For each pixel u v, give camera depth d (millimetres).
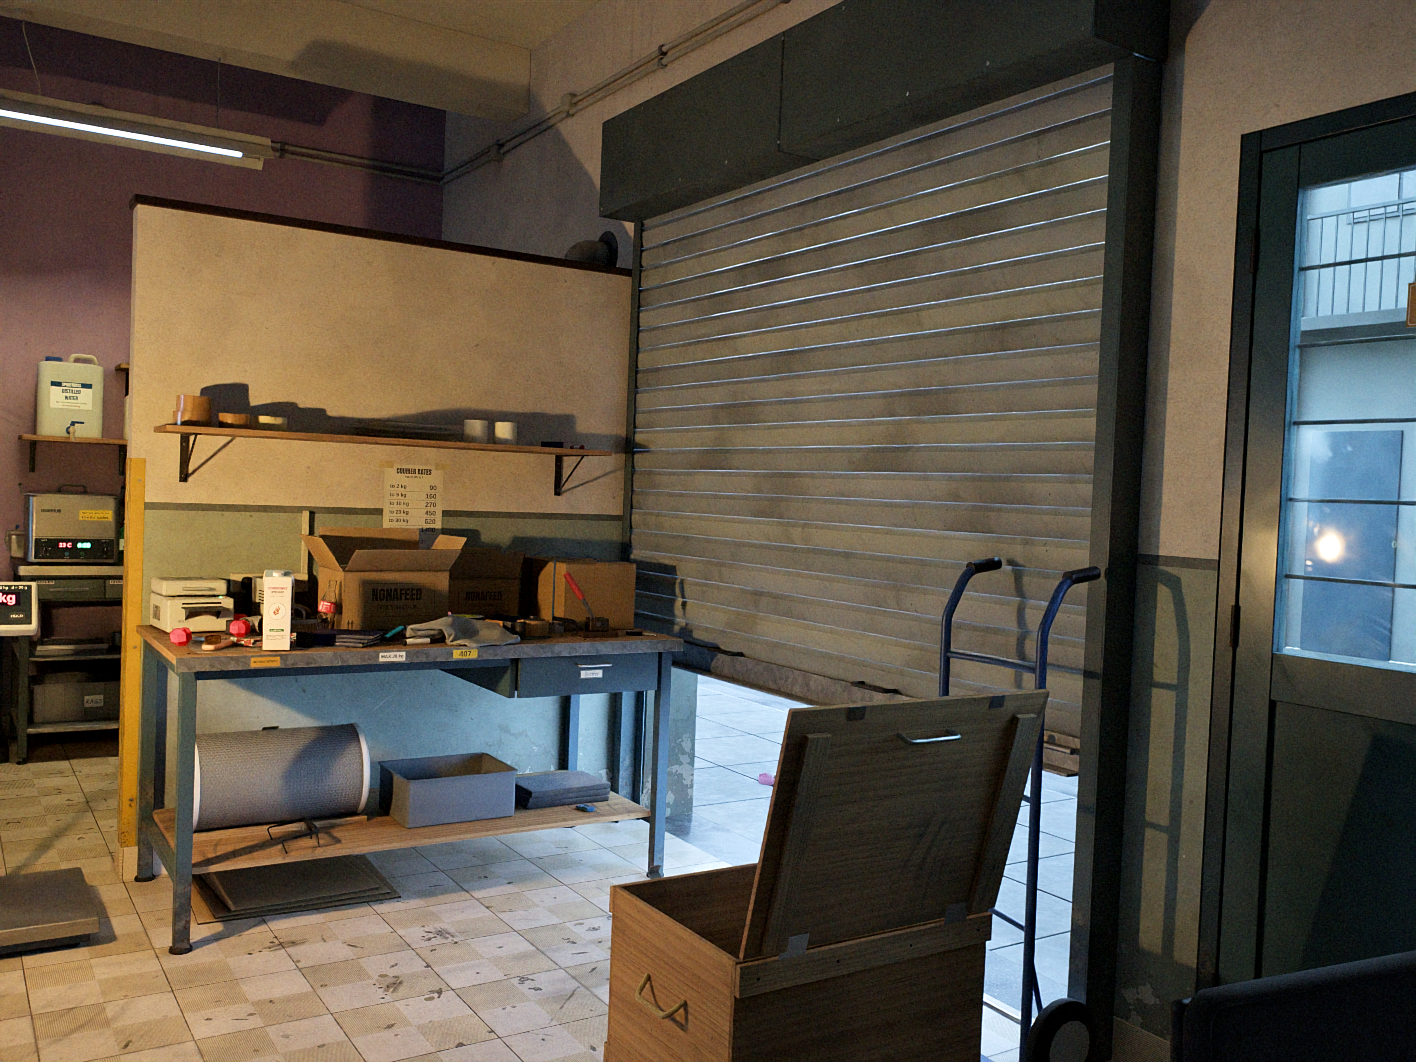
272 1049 2715
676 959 2306
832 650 3603
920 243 3307
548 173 5564
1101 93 2794
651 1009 2301
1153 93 2748
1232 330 2618
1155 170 2764
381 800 3913
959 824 2320
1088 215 2831
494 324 4378
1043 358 2926
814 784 2067
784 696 3712
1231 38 2628
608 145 4509
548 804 4029
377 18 5353
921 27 3078
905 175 3356
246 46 5067
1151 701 2770
